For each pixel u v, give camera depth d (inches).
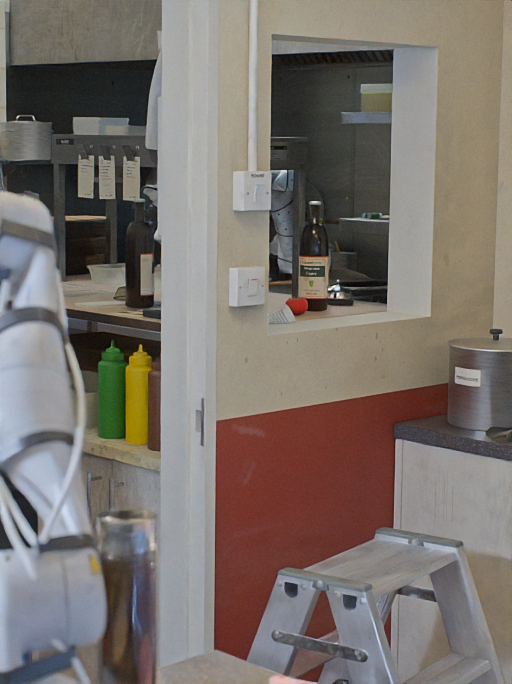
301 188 161.82
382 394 147.59
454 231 152.58
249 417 135.33
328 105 307.92
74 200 324.20
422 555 125.82
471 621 126.82
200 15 127.50
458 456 143.70
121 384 150.66
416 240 151.95
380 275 301.55
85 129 178.56
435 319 152.00
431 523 146.90
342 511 145.36
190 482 133.70
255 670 79.94
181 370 132.56
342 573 120.34
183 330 131.90
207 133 128.17
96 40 287.87
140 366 147.79
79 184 176.32
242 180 129.89
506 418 145.10
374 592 115.76
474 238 154.95
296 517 140.98
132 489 147.38
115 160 171.07
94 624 52.63
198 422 132.81
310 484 141.82
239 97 130.36
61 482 54.99
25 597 51.73
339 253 298.65
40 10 300.09
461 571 126.86
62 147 178.14
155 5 274.46
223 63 128.67
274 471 138.29
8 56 308.84
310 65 305.10
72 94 320.90
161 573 137.80
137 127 171.88
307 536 142.30
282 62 310.50
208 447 132.13
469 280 155.12
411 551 126.98
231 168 130.60
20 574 52.06
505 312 157.33
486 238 156.32
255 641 120.58
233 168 130.76
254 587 138.10
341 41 141.76
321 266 153.76
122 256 334.92
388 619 151.90
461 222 153.20
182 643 135.69
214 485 133.13
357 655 115.08
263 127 132.71
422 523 147.75
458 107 150.92
